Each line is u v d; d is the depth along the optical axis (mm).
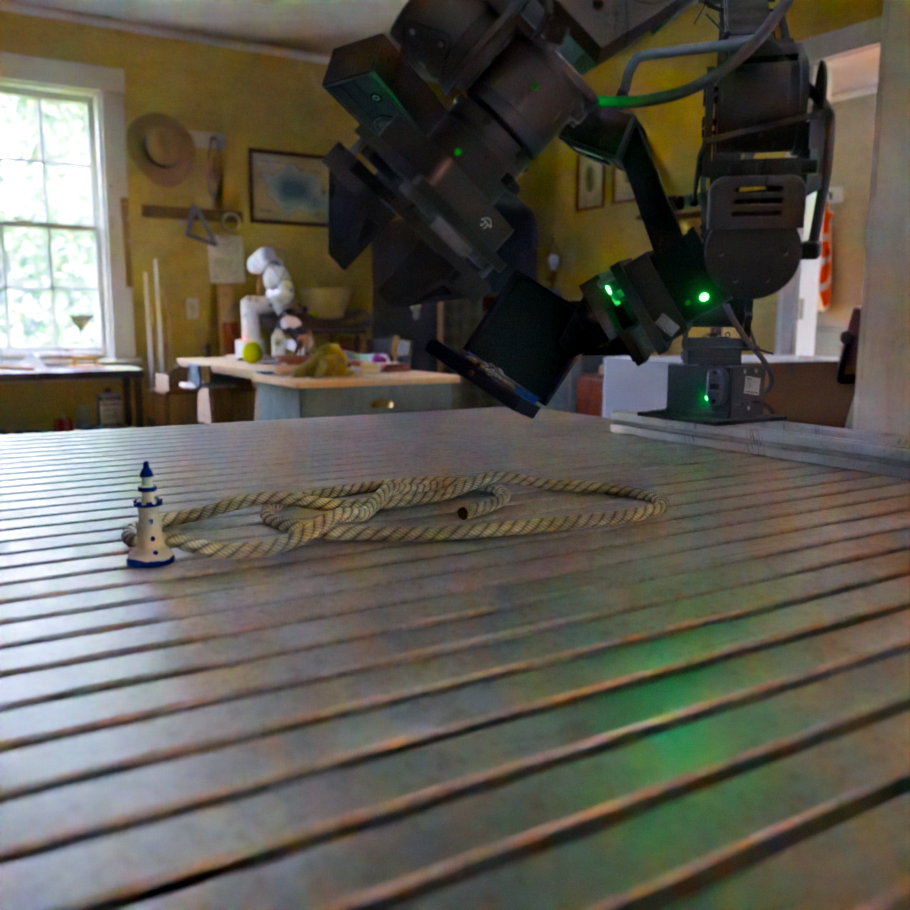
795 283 3780
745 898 251
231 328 4967
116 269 4681
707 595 527
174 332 4898
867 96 5758
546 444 1164
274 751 334
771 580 574
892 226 1578
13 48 4323
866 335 1636
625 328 675
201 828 284
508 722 371
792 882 258
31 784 311
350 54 595
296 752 334
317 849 273
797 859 269
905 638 458
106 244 4657
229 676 404
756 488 866
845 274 5985
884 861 268
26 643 449
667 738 347
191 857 268
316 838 285
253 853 274
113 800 300
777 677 407
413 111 568
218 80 4845
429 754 333
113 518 726
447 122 520
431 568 581
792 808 297
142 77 4643
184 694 385
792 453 1034
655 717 365
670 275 623
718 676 407
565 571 582
